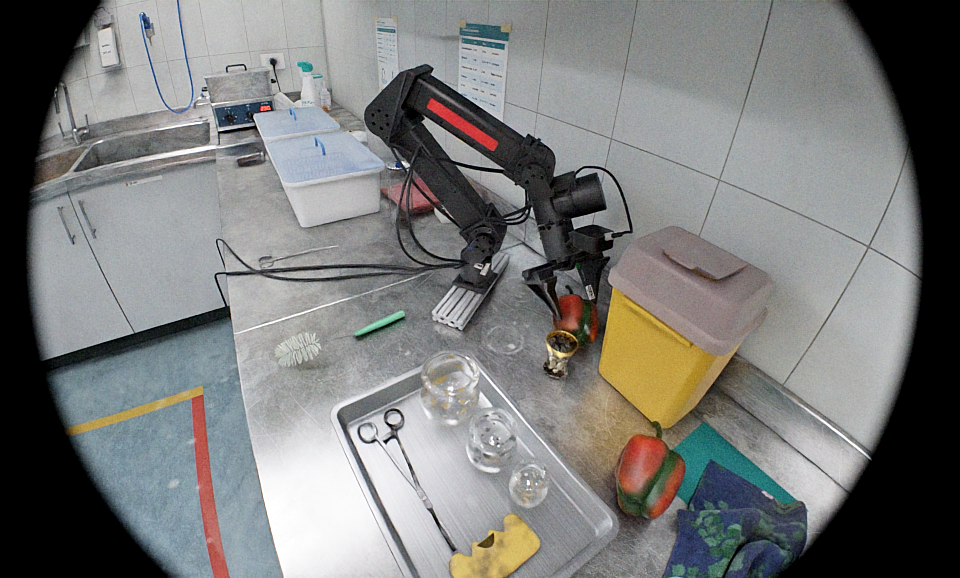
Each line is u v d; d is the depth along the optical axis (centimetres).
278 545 37.8
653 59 55.4
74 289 140.5
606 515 39.7
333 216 97.9
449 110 58.0
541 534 40.5
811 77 38.8
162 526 106.1
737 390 55.2
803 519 36.4
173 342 175.9
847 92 35.9
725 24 45.2
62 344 144.9
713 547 36.4
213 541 105.9
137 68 163.5
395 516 41.6
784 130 43.1
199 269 168.8
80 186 124.8
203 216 159.7
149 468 122.6
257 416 51.4
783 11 38.9
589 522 41.6
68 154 151.1
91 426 131.3
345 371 59.1
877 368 38.6
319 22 199.5
